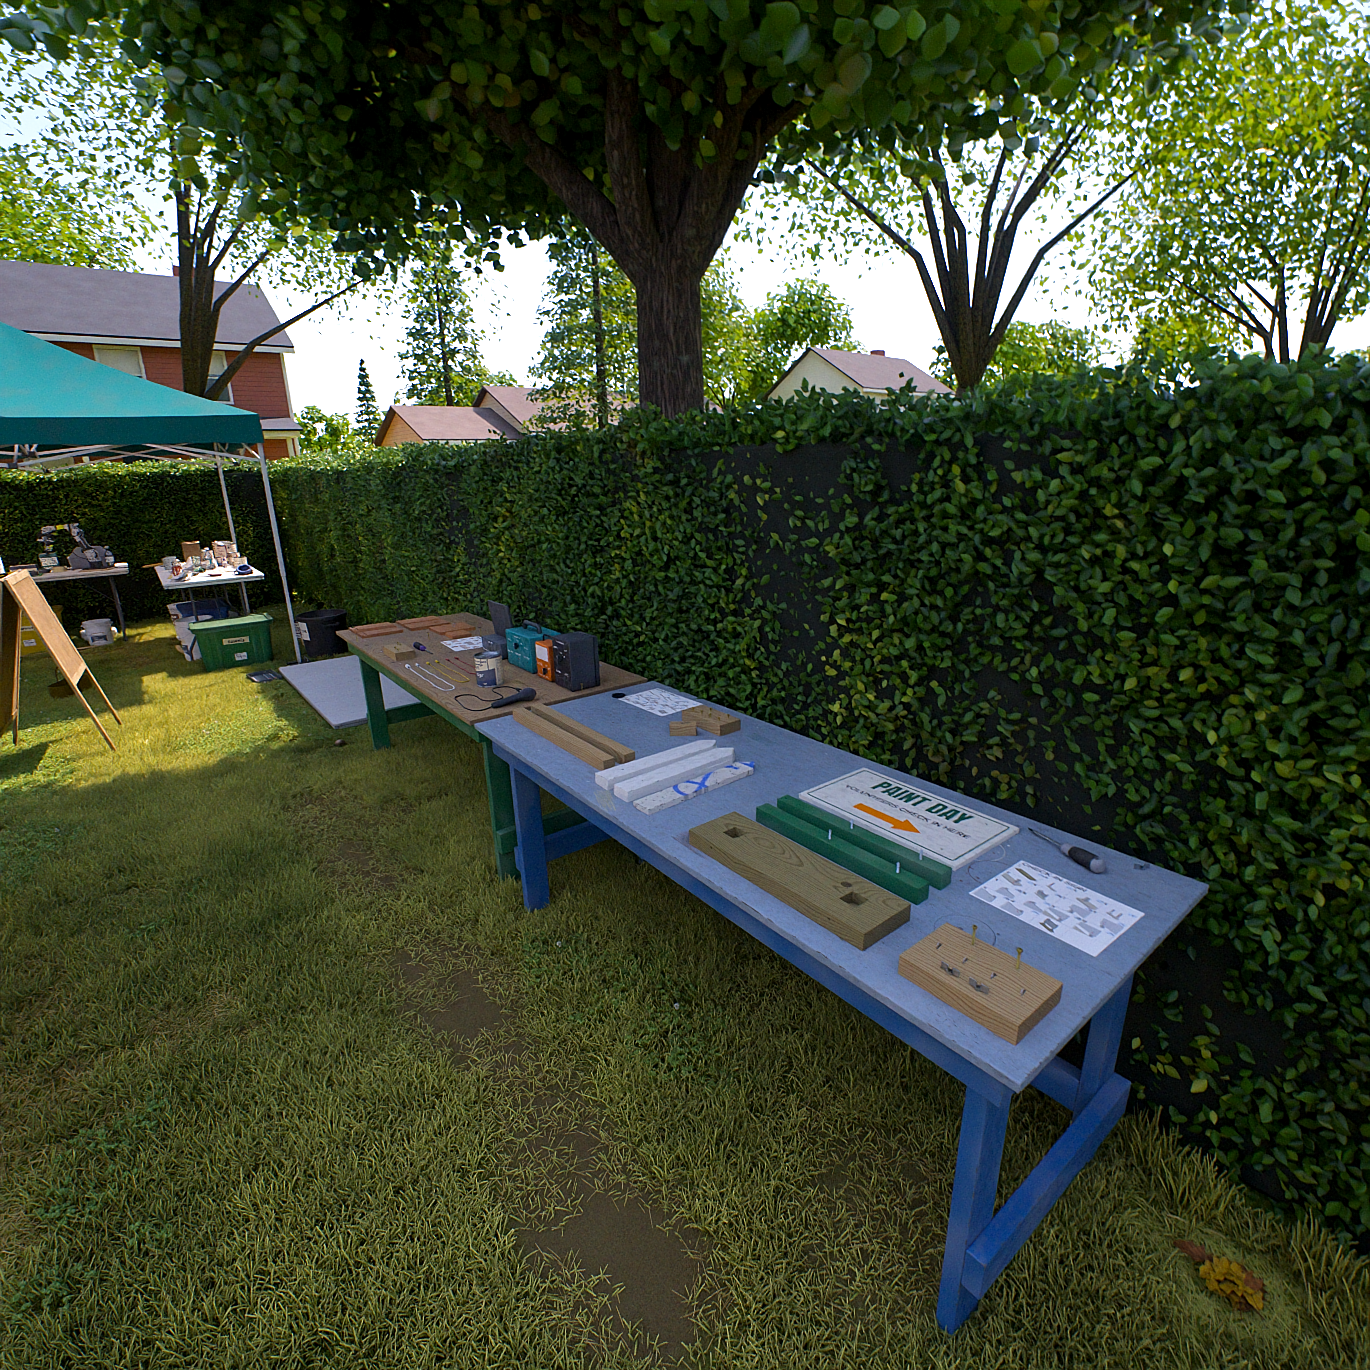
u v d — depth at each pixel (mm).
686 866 1554
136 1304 1383
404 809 3470
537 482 3336
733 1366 1267
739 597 2466
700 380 3636
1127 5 2857
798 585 2271
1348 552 1183
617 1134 1718
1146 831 1564
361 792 3647
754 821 1656
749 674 2527
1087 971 1196
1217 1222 1471
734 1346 1308
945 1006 1129
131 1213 1562
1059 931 1300
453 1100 1826
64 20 2495
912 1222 1519
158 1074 1891
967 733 1859
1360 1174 1363
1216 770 1450
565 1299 1386
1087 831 1690
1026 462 1630
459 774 3766
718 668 2623
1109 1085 1551
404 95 3329
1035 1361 1217
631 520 2908
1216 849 1443
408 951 2435
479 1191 1584
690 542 2610
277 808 3464
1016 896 1409
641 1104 1779
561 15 2926
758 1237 1499
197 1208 1552
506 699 2615
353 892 2781
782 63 1915
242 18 3281
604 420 3027
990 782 1849
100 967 2319
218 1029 2048
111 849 3076
